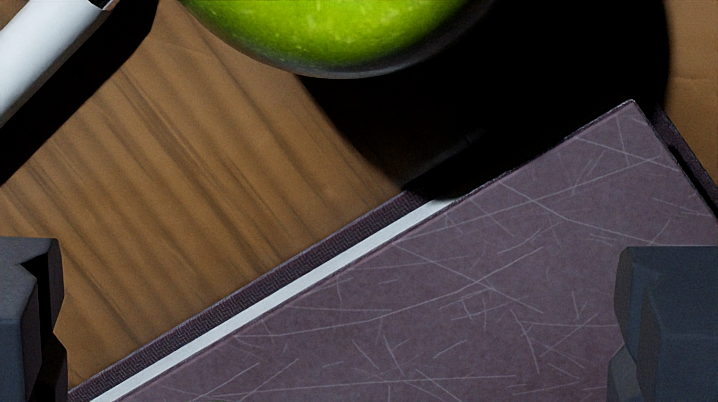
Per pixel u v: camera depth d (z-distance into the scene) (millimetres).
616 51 358
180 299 401
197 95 378
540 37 359
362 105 372
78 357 412
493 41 361
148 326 405
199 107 379
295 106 375
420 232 357
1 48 367
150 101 380
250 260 393
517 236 354
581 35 358
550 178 347
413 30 295
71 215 396
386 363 372
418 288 363
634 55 358
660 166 342
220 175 385
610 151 343
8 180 394
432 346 368
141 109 381
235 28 302
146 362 406
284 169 382
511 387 370
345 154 378
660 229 348
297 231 388
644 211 347
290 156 380
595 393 367
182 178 387
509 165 363
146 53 375
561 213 350
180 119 381
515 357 366
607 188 346
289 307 370
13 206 397
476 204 352
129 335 407
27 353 117
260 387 380
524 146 366
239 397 382
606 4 354
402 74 368
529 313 361
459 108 369
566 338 362
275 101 375
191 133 382
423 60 307
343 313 368
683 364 112
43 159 390
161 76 377
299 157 380
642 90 358
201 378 381
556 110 363
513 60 363
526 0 356
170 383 383
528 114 367
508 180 349
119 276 401
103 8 359
